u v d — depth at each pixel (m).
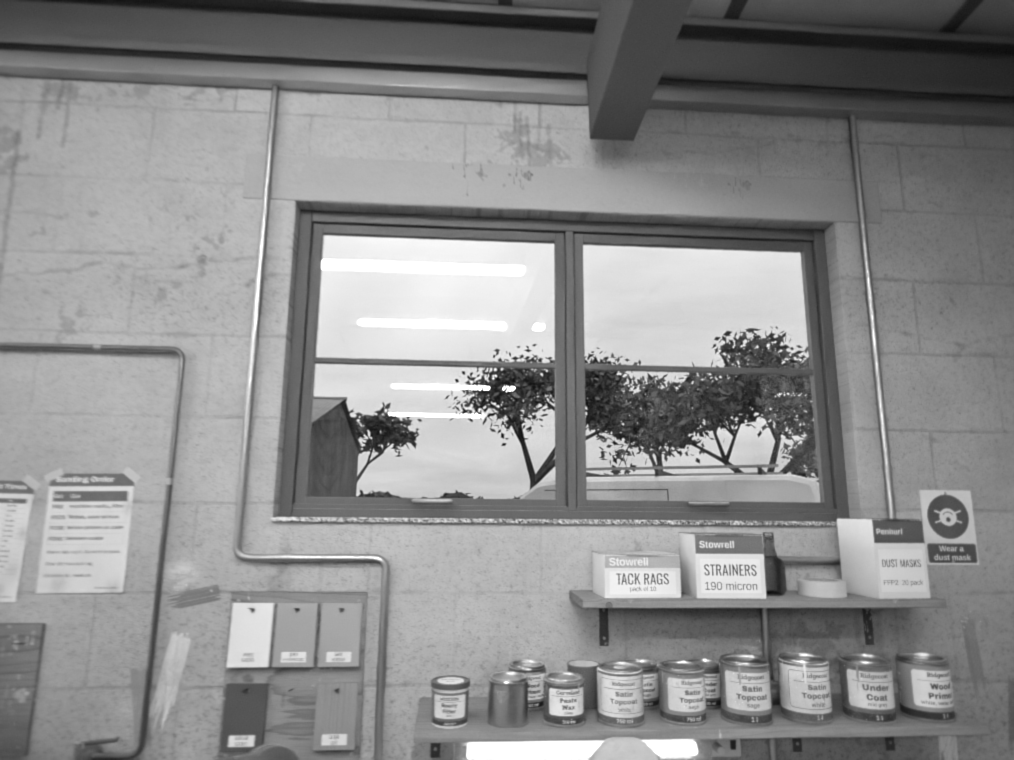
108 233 1.850
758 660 1.543
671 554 1.631
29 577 1.667
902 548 1.660
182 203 1.881
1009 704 1.775
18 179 1.861
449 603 1.726
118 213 1.863
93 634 1.653
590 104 1.903
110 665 1.642
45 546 1.681
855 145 2.043
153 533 1.708
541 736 1.420
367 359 1.902
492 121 1.998
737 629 1.764
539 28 2.066
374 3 1.961
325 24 2.016
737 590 1.611
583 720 1.475
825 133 2.070
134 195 1.876
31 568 1.672
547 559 1.764
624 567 1.610
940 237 2.029
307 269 1.927
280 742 1.624
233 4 1.992
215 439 1.763
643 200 1.979
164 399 1.774
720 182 2.008
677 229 2.034
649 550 1.788
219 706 1.642
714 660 1.681
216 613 1.682
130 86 1.938
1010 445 1.917
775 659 1.757
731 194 2.003
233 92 1.957
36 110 1.903
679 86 2.009
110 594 1.673
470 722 1.479
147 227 1.861
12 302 1.795
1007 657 1.800
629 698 1.463
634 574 1.610
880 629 1.791
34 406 1.747
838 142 2.068
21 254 1.821
